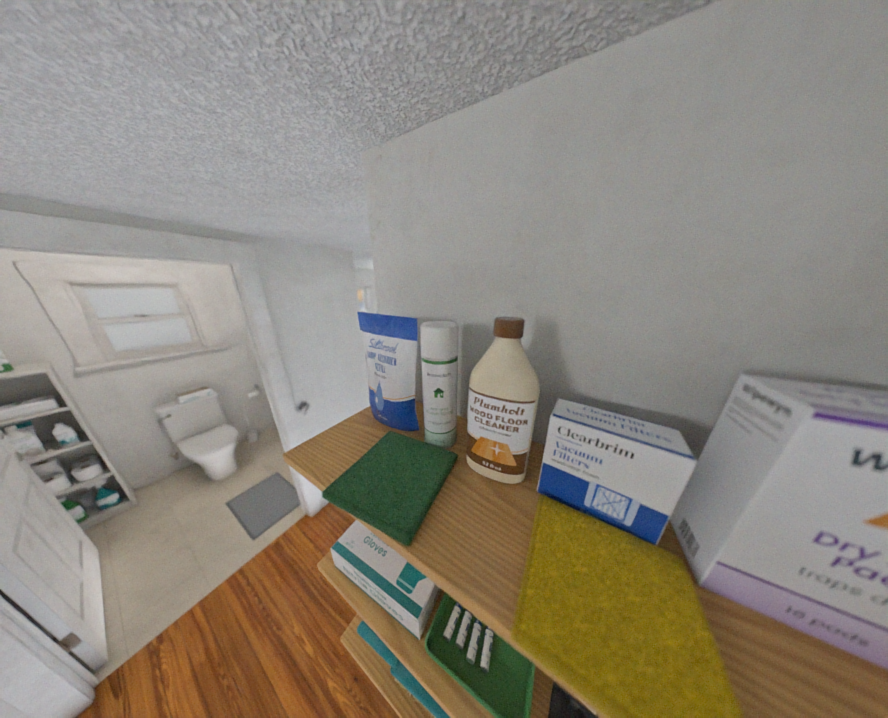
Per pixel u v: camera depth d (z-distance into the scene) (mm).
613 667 164
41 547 1076
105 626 1224
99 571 1438
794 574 181
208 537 1660
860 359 217
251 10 215
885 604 162
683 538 251
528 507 295
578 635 179
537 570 220
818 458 156
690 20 212
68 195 695
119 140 418
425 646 357
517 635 178
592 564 223
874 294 203
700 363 276
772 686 164
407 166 399
